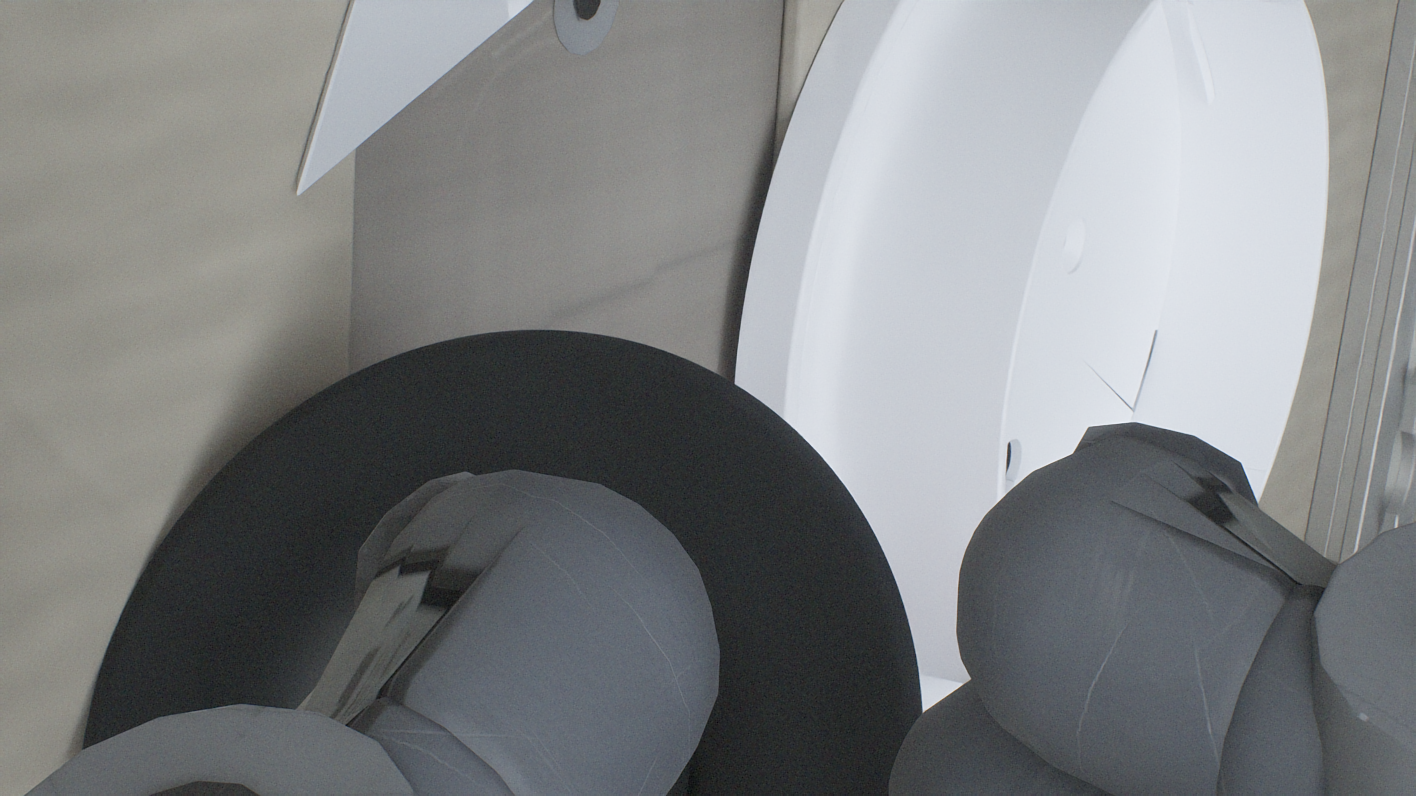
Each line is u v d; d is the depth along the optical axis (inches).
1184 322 16.72
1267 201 16.27
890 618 9.12
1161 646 4.67
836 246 13.24
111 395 9.76
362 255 10.96
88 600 9.90
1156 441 5.09
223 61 9.85
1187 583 4.68
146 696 9.96
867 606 9.17
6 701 9.66
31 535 9.58
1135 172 16.01
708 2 12.62
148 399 9.93
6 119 9.03
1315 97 15.67
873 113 13.26
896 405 13.28
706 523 9.53
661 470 9.65
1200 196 16.53
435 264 11.38
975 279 13.03
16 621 9.61
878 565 9.19
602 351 9.76
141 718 9.94
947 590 13.68
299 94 10.24
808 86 13.22
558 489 5.12
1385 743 4.34
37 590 9.67
